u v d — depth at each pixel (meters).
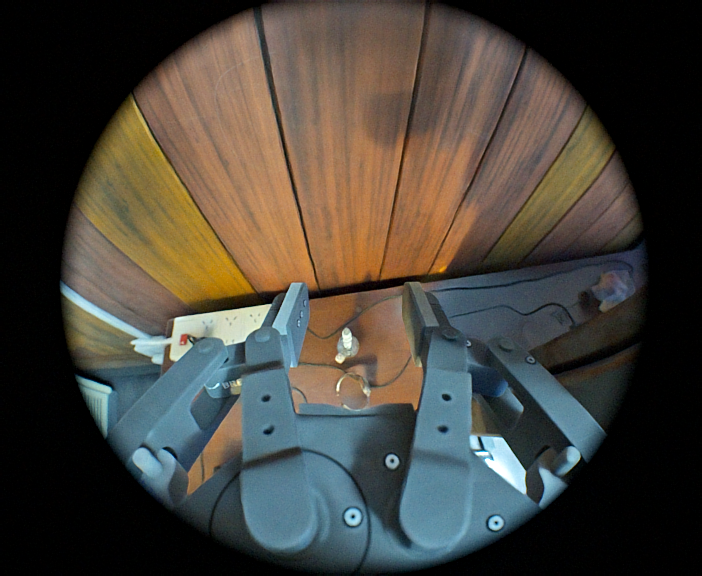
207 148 0.256
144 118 0.213
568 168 0.362
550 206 0.444
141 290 0.458
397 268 0.553
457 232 0.471
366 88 0.234
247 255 0.427
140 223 0.321
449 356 0.080
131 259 0.383
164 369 0.465
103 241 0.330
